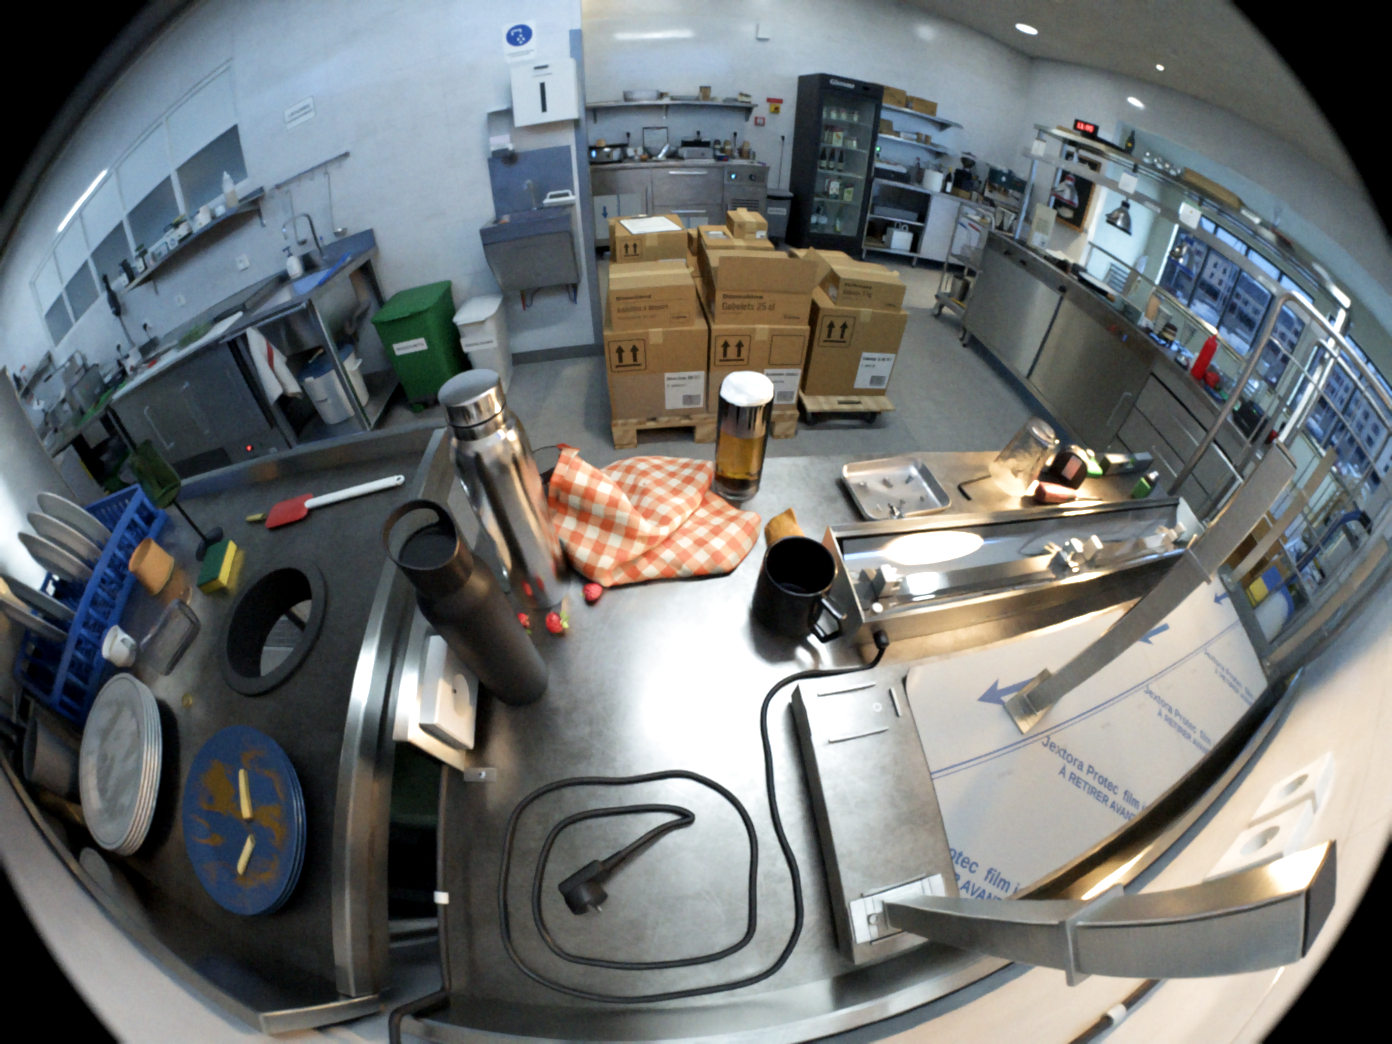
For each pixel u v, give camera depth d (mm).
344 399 1893
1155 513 591
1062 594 495
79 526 346
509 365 2295
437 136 1409
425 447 627
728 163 3048
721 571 548
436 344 1925
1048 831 301
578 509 526
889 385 2396
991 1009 160
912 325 2980
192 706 339
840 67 2727
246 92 749
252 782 290
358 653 419
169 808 245
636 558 550
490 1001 245
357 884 259
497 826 366
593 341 2457
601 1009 253
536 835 364
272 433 1769
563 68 1217
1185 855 196
